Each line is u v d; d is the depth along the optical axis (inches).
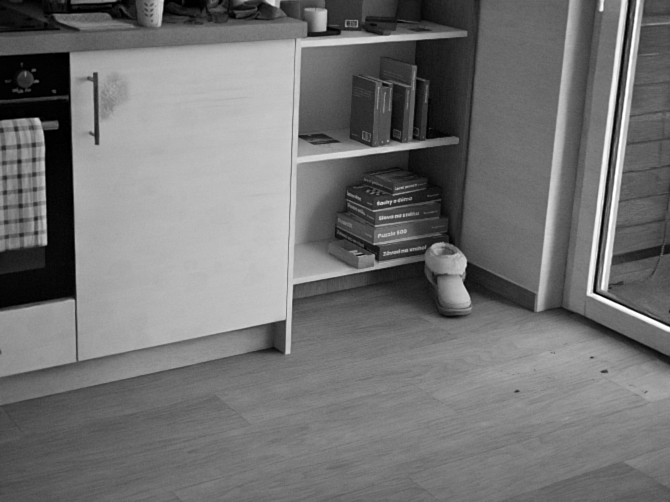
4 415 115.23
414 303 147.57
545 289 146.27
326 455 110.46
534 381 127.63
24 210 106.63
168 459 108.52
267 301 127.97
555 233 144.34
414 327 140.31
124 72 111.37
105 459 108.05
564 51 136.44
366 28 143.67
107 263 116.23
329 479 106.37
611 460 111.93
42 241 108.55
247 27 116.10
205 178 119.40
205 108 117.09
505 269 150.30
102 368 122.11
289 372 127.12
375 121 144.97
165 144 115.87
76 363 120.31
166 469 106.82
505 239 149.48
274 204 124.81
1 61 104.82
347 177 157.42
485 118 149.39
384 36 141.54
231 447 111.12
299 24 119.17
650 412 121.82
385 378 126.73
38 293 113.20
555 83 138.27
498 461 110.79
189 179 118.44
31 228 107.52
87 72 109.41
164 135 115.53
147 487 103.78
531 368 130.76
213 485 104.55
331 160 155.22
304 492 104.09
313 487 104.95
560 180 142.16
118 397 119.86
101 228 114.78
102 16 113.87
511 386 126.21
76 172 111.69
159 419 115.77
